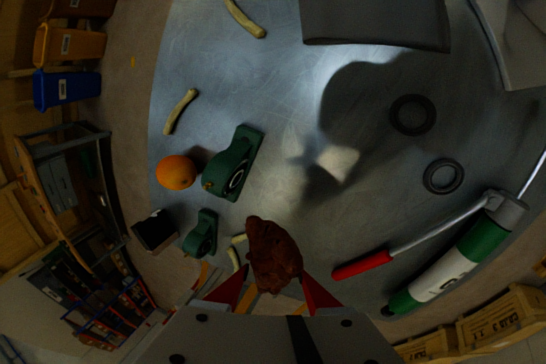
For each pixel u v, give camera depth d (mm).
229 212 356
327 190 279
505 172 182
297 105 241
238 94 256
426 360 1226
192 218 400
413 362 1353
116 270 3328
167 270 2621
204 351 56
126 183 1916
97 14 942
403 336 1821
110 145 1747
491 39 119
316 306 114
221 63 243
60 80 1015
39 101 1075
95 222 2486
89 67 1410
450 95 176
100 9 922
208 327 75
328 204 288
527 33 87
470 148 191
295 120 250
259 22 203
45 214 1424
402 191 246
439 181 223
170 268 2533
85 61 1395
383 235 283
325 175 270
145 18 1034
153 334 750
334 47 196
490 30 112
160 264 2603
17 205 1223
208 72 254
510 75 125
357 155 245
